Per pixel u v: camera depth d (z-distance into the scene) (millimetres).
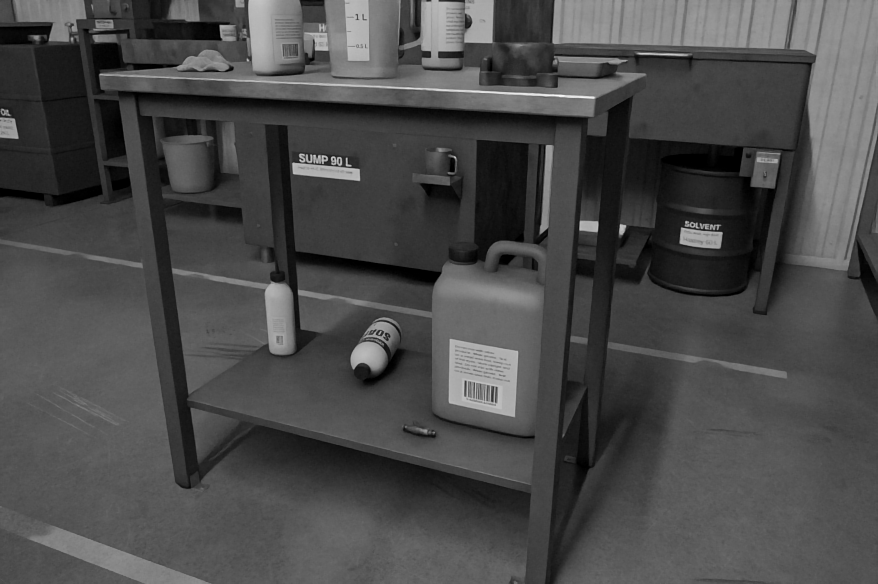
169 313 1458
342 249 2862
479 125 1069
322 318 2528
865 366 2217
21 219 3716
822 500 1588
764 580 1357
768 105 2366
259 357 1739
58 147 3861
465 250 1378
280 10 1206
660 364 2218
